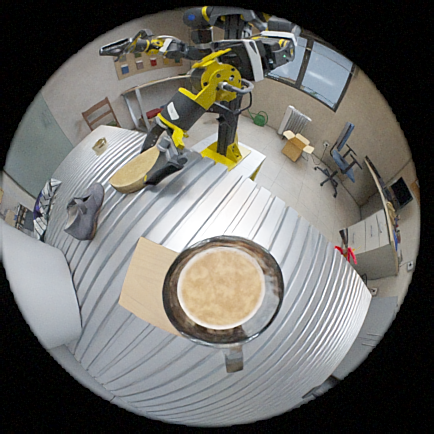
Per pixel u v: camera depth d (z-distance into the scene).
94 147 0.242
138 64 0.550
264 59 0.058
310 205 1.011
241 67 0.076
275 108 1.294
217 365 0.082
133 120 1.418
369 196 0.762
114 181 0.173
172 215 0.178
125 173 0.178
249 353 0.091
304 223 0.175
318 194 1.081
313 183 1.147
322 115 0.802
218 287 0.079
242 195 0.193
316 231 0.169
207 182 0.202
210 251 0.089
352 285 0.111
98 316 0.098
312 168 1.271
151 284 0.134
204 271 0.083
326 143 1.080
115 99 0.874
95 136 0.353
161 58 0.663
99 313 0.102
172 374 0.066
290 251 0.157
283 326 0.108
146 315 0.114
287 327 0.106
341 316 0.085
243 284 0.079
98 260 0.142
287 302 0.125
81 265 0.132
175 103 0.105
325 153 1.240
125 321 0.110
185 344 0.101
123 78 0.639
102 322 0.097
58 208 0.181
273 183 1.096
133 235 0.163
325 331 0.081
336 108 0.530
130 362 0.064
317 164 1.337
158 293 0.129
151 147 0.206
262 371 0.066
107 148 0.272
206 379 0.064
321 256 0.150
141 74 0.782
